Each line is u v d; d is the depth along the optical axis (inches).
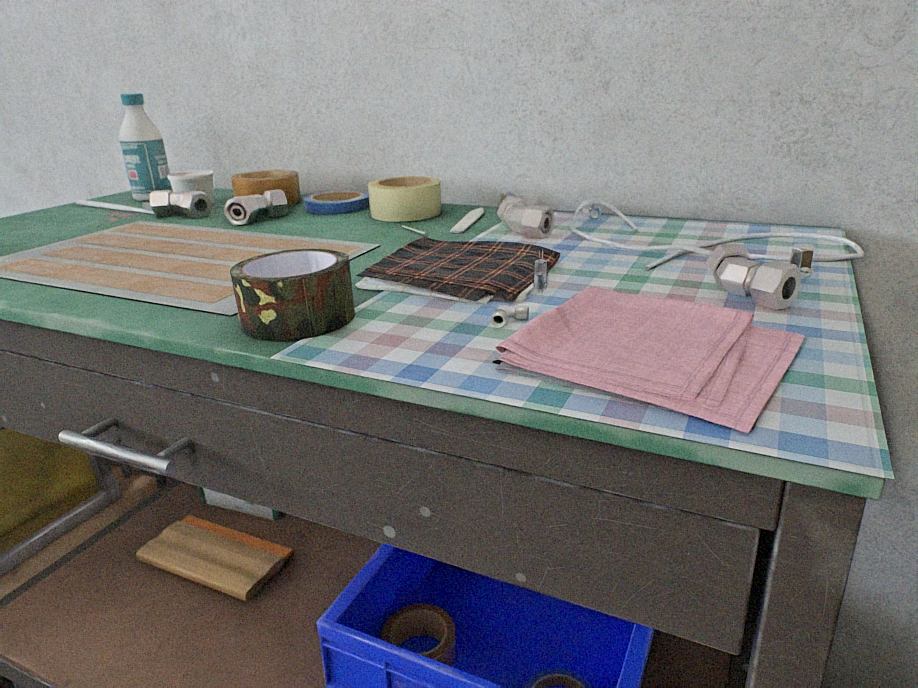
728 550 16.53
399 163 42.45
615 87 35.21
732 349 19.29
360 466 21.15
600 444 16.82
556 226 34.78
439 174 41.51
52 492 57.26
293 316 21.42
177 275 28.84
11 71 54.86
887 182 31.61
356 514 22.07
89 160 54.79
